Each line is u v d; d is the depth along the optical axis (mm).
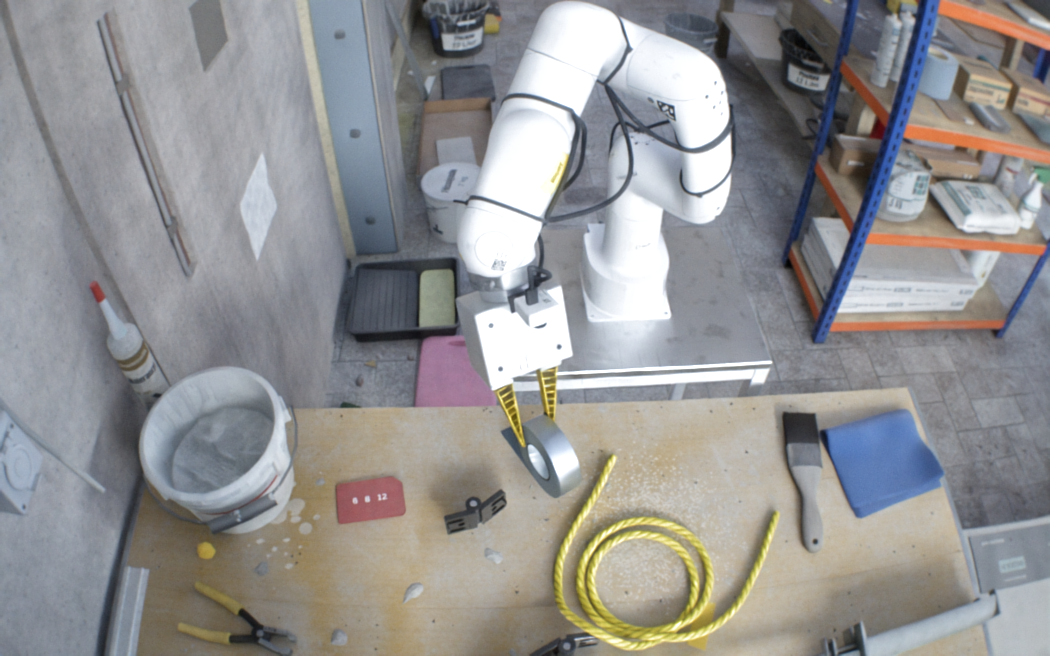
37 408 660
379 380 2025
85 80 706
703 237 1163
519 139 624
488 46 3536
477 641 749
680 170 797
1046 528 988
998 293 2249
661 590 785
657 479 889
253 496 776
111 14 750
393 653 737
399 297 2199
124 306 873
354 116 1973
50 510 665
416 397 1948
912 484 851
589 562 814
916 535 803
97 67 731
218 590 781
